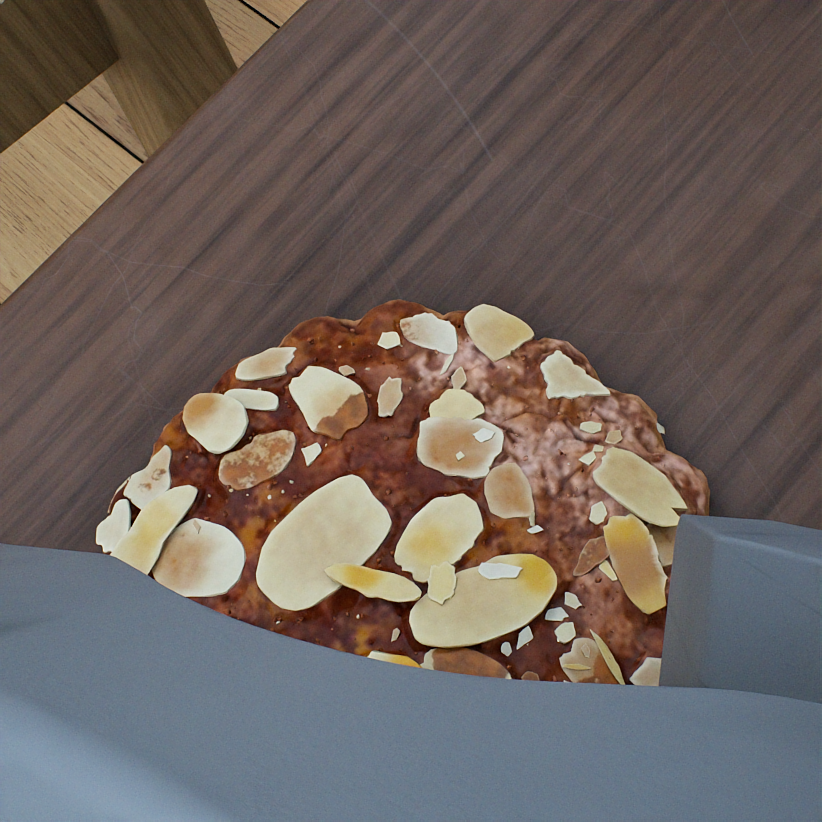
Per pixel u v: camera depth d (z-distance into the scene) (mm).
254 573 254
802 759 116
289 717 116
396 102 301
